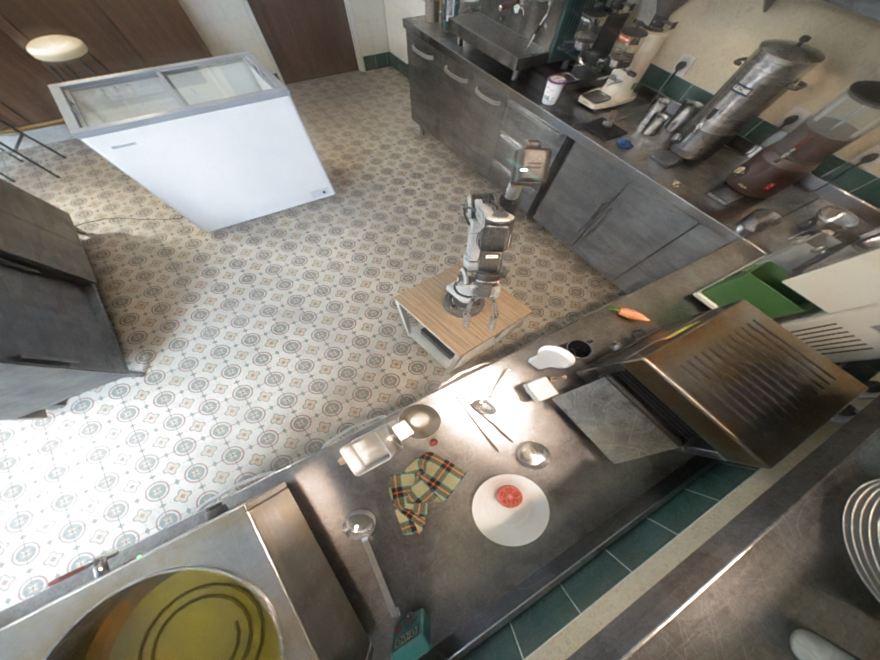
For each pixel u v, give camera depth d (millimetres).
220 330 1850
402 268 2119
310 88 3061
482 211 528
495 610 650
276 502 656
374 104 2988
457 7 1770
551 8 1444
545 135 1668
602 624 525
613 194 1566
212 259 2080
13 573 1306
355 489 760
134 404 1636
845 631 295
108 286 1949
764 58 1028
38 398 1383
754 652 285
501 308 1174
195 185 1792
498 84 1682
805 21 1111
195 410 1637
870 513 316
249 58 1684
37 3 1911
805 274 764
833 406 582
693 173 1382
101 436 1559
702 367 606
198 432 1589
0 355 1109
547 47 1572
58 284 1613
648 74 1573
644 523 703
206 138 1595
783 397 585
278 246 2155
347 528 715
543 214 2083
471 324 1137
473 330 1126
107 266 2016
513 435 836
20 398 1323
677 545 605
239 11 2421
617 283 1942
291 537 623
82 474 1481
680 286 1091
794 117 1252
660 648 284
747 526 346
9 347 1154
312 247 2165
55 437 1547
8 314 1236
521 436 836
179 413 1626
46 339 1303
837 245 874
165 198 1780
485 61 1752
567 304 2049
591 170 1579
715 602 301
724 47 1308
